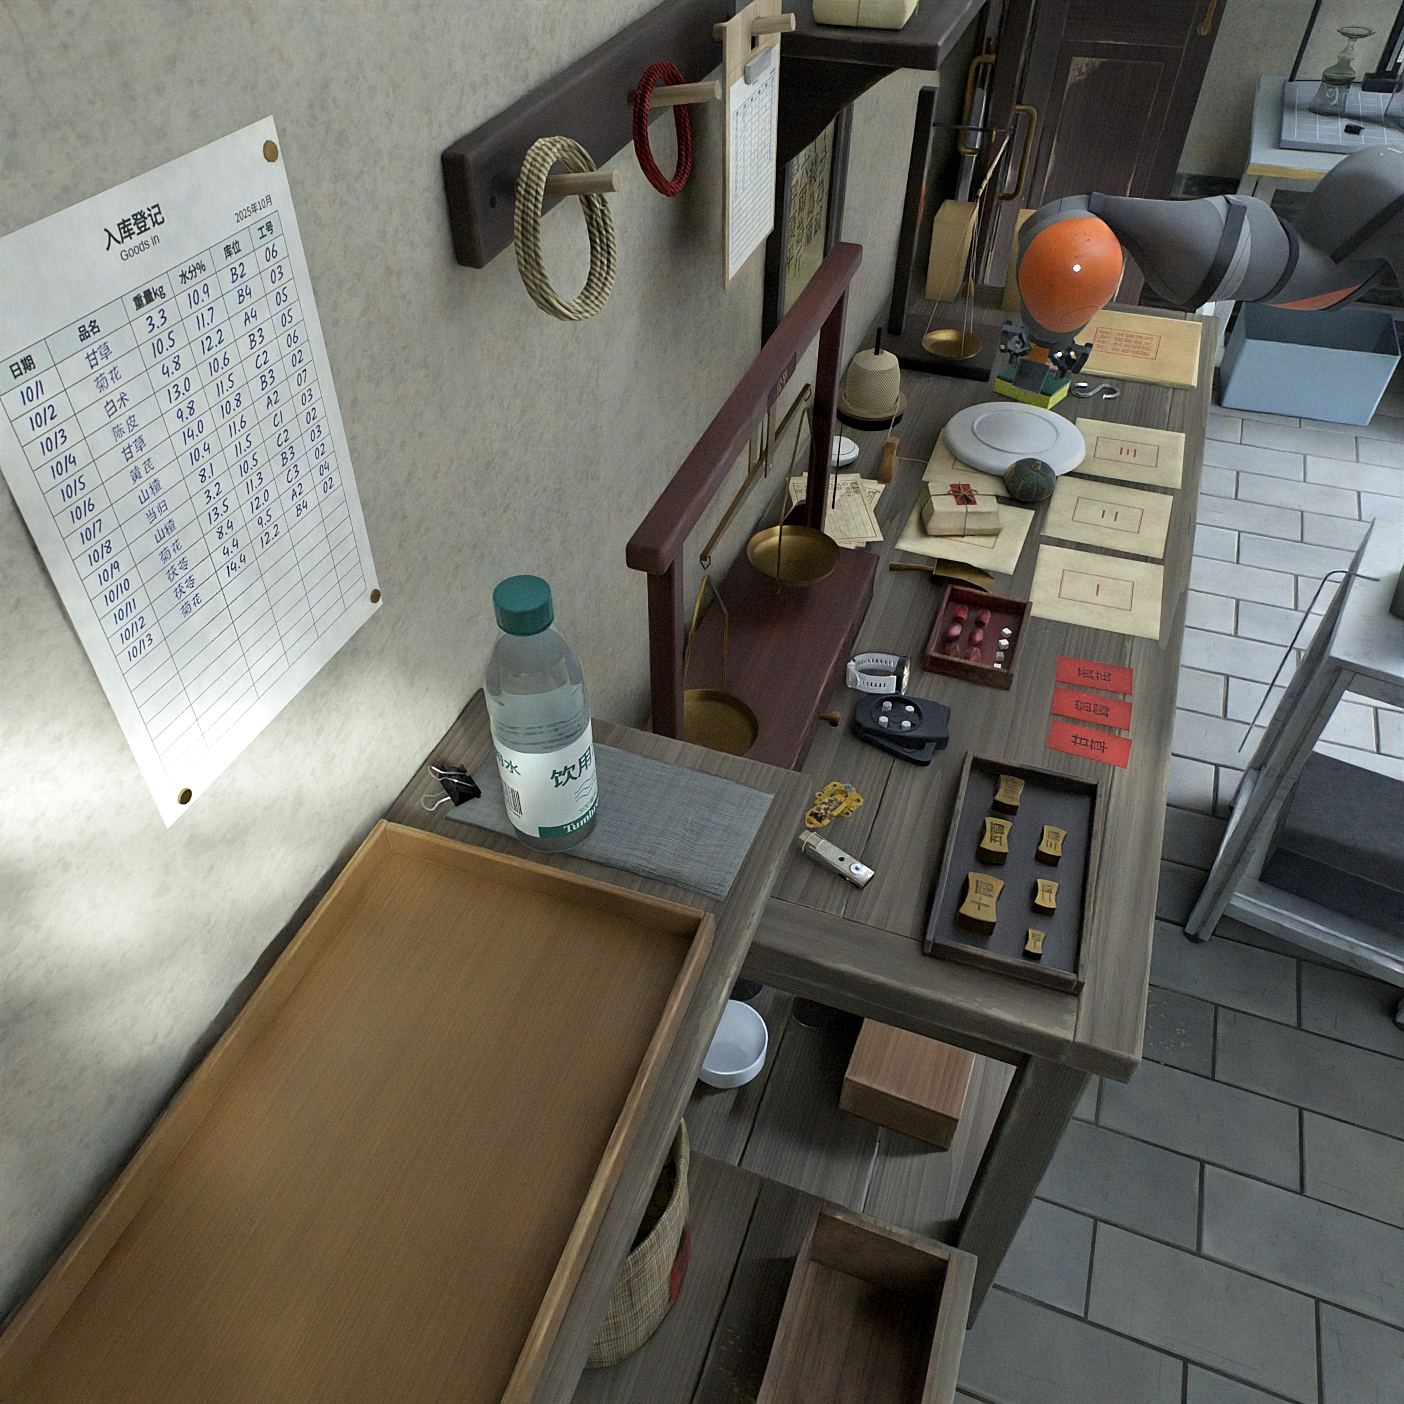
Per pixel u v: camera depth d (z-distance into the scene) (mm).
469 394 806
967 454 1786
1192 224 1548
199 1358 574
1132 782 1312
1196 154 3550
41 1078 578
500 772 769
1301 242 1623
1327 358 3323
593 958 737
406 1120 660
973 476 1768
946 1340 1223
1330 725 2527
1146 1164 1825
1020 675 1442
